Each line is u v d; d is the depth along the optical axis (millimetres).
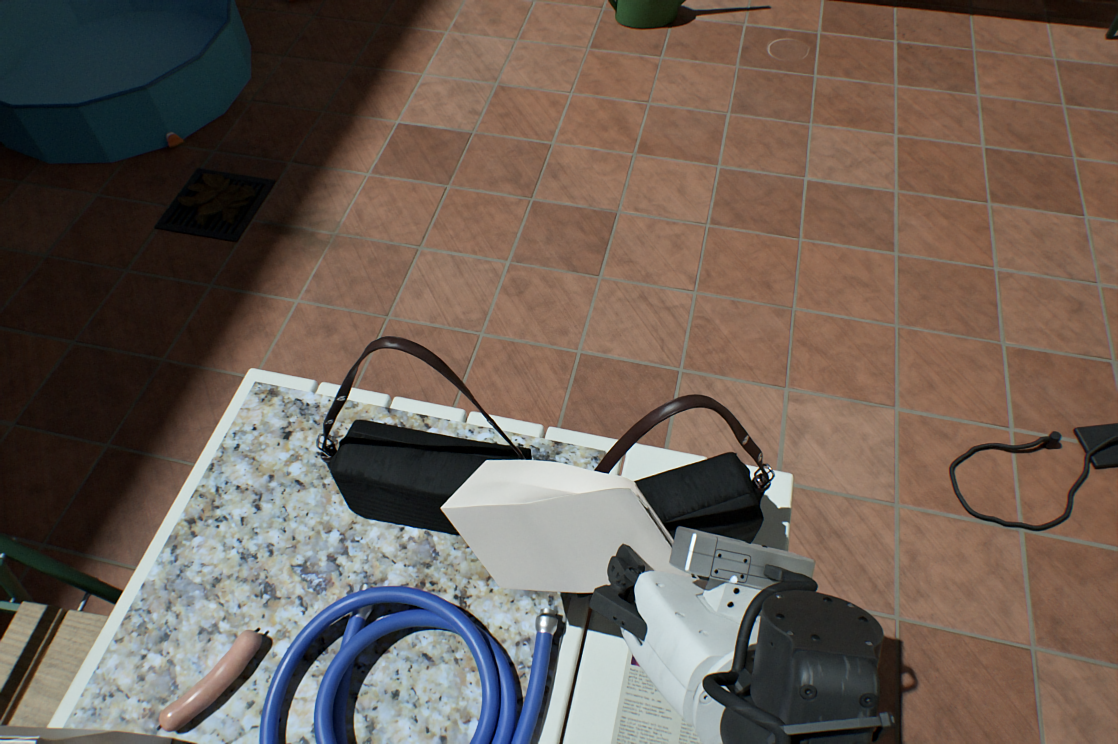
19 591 1161
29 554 1105
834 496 1712
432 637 833
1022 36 2664
